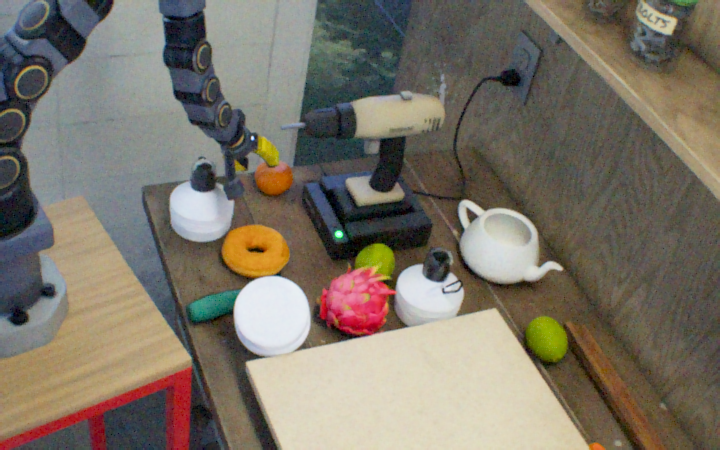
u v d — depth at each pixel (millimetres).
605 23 1154
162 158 1913
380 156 1402
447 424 1128
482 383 1190
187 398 1221
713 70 1111
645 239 1301
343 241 1393
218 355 1232
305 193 1482
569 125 1437
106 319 1195
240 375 1213
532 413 1163
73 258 1270
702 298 1203
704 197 1175
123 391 1124
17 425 1042
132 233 2027
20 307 1113
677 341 1262
